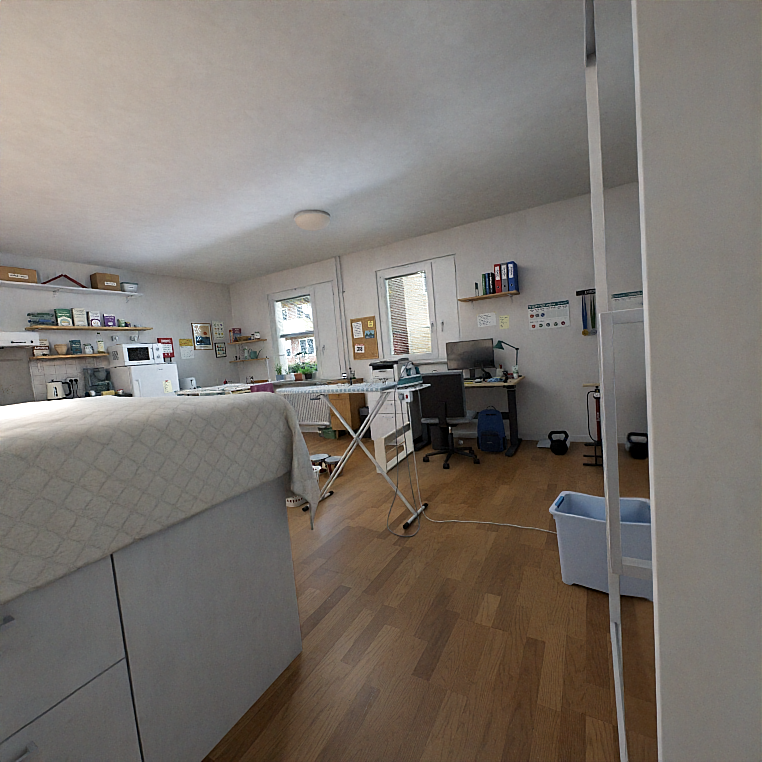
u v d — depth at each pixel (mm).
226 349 6130
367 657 1352
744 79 186
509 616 1493
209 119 2058
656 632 237
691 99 197
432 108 2134
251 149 2382
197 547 1056
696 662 222
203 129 2140
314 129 2233
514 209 3881
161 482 933
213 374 5899
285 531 1359
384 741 1053
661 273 211
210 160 2466
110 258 4312
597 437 3676
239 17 1469
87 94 1795
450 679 1232
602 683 1169
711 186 197
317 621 1561
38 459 729
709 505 211
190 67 1691
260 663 1234
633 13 212
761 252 190
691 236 203
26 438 739
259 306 5931
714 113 193
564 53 1803
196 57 1640
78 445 788
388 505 2689
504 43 1712
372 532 2303
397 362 4340
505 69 1877
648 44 203
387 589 1733
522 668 1249
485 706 1129
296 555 2108
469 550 2003
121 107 1904
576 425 3885
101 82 1730
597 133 1184
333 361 5354
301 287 5513
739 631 211
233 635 1148
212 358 5895
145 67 1668
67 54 1564
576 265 3730
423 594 1675
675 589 224
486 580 1735
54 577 732
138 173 2545
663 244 209
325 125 2204
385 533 2275
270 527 1297
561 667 1240
